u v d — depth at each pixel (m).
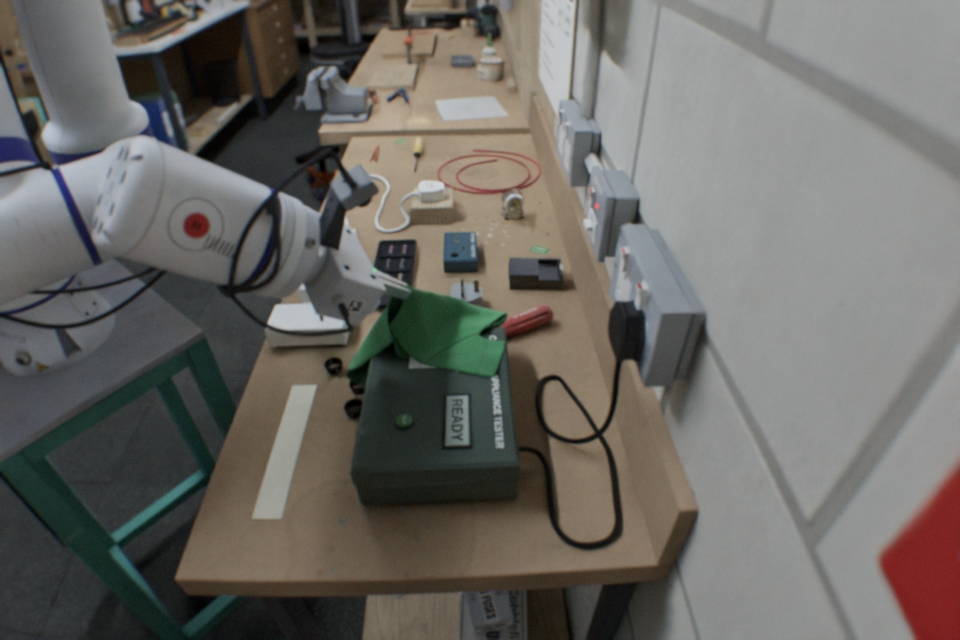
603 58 0.748
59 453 1.693
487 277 0.925
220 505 0.578
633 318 0.480
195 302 2.358
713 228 0.430
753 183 0.365
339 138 1.495
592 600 0.924
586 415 0.676
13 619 1.245
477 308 0.736
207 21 3.105
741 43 0.370
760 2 0.338
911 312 0.228
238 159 3.630
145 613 1.010
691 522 0.481
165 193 0.395
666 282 0.473
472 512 0.577
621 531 0.559
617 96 0.689
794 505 0.326
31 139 0.667
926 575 0.169
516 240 1.022
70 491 1.163
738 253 0.391
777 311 0.342
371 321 0.830
